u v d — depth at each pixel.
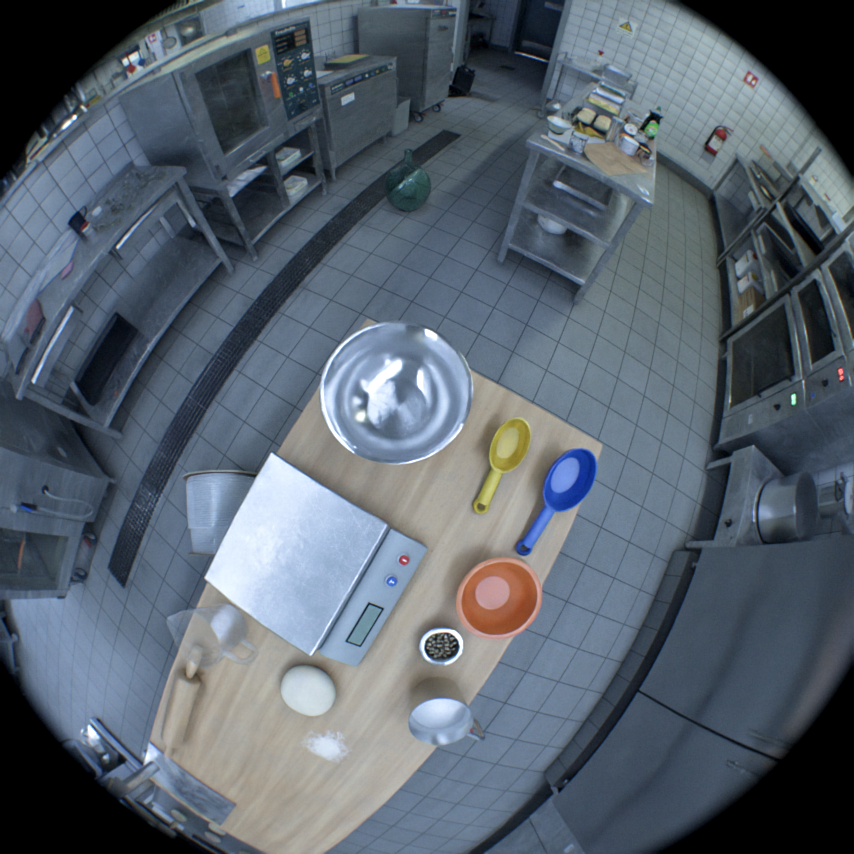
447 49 1.758
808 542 0.595
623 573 1.469
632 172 1.101
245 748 0.460
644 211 2.283
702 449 1.677
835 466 0.894
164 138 0.928
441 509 0.657
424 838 0.907
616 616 1.403
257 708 0.504
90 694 0.937
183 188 1.119
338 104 1.493
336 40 1.536
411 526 0.646
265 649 0.553
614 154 1.138
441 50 1.722
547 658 1.342
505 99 2.816
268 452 1.562
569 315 1.862
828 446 0.869
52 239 0.831
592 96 1.364
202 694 0.495
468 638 0.587
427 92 2.092
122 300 1.567
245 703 0.505
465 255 1.943
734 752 0.333
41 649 0.915
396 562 0.580
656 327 1.896
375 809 0.428
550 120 1.113
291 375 1.676
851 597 0.279
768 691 0.405
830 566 0.438
